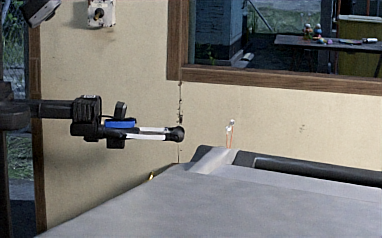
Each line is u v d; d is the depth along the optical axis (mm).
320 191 1008
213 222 718
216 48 8548
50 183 2271
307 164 1143
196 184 898
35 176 2273
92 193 2243
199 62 8593
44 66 2165
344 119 1991
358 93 1958
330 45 4817
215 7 8416
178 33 2034
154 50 2068
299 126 2027
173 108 2102
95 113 1768
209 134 2098
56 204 2287
